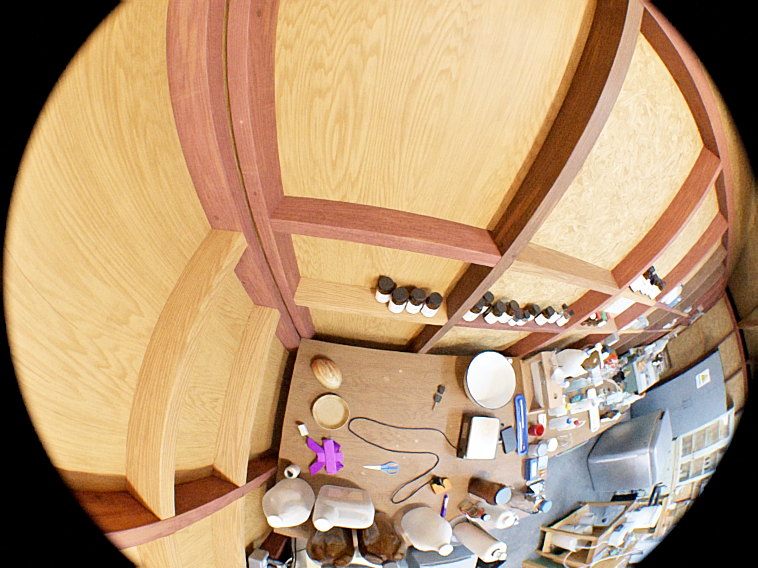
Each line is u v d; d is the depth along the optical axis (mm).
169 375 194
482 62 213
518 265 461
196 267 305
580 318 684
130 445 97
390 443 731
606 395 907
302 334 910
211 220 347
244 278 506
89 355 81
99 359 98
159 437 134
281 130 331
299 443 669
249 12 97
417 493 601
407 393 872
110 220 119
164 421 153
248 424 415
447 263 610
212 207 321
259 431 643
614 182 309
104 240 115
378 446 712
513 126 294
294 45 200
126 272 162
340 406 793
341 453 654
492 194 419
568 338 1083
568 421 696
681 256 381
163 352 208
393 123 324
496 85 241
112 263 134
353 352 948
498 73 222
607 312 757
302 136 345
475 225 493
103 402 83
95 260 102
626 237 421
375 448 711
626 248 454
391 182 424
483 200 435
